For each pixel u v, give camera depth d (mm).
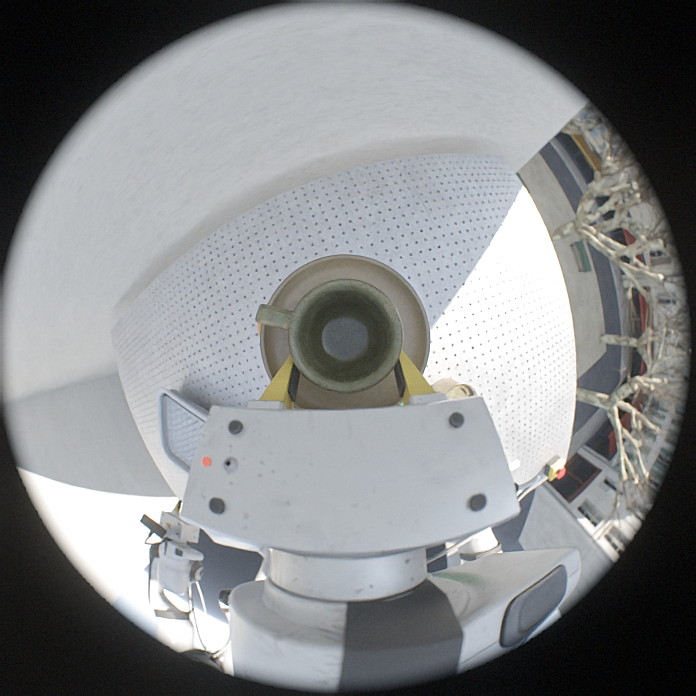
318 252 450
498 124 268
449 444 59
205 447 62
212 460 58
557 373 413
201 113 153
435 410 70
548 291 394
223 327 490
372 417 71
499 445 55
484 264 414
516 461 443
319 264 154
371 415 71
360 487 52
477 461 53
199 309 493
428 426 66
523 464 450
